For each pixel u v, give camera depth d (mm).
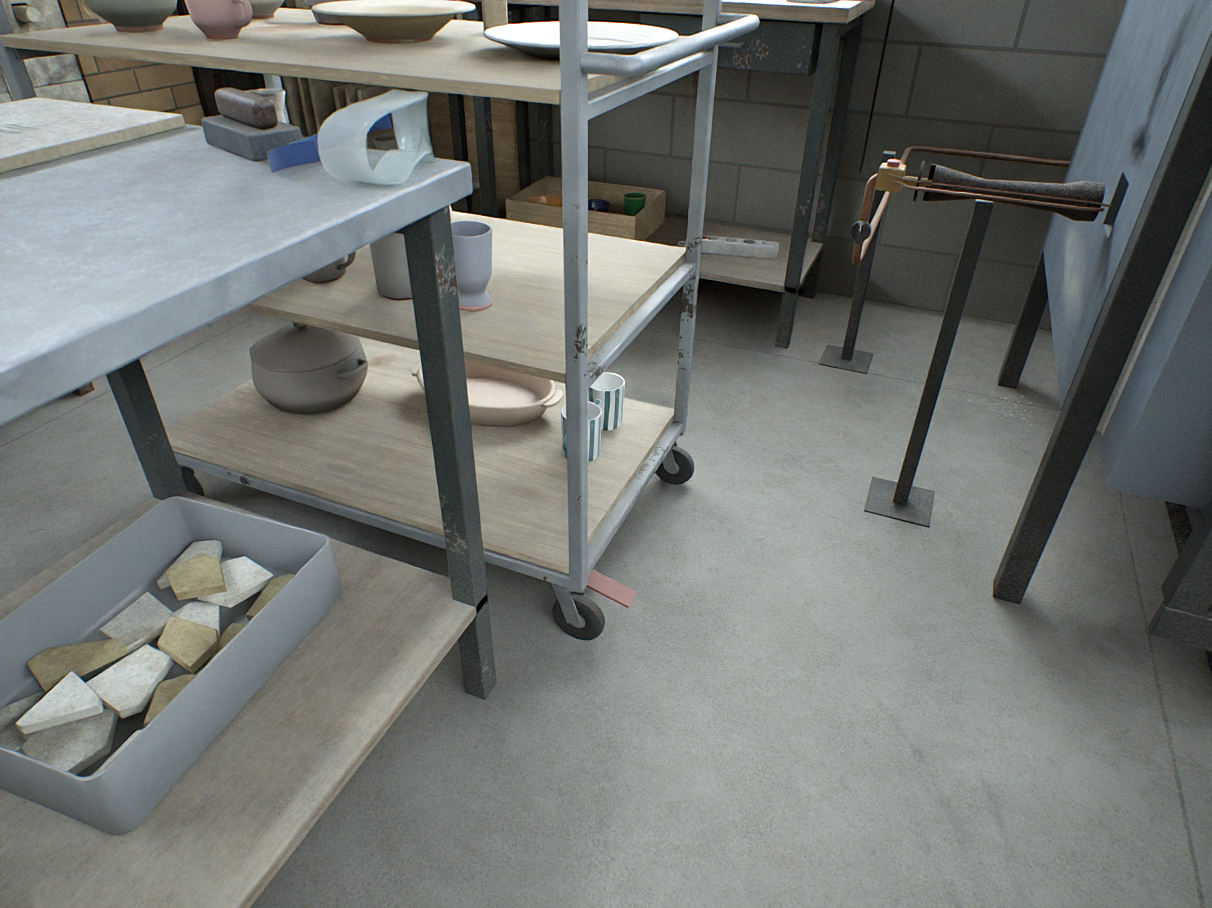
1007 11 2160
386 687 1054
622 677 1347
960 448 1957
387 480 1499
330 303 1284
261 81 2703
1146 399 1078
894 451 1941
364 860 1078
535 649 1395
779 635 1432
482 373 1813
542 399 1643
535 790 1169
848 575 1568
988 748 1243
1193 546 1118
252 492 1758
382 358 1911
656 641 1415
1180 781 1201
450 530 1108
